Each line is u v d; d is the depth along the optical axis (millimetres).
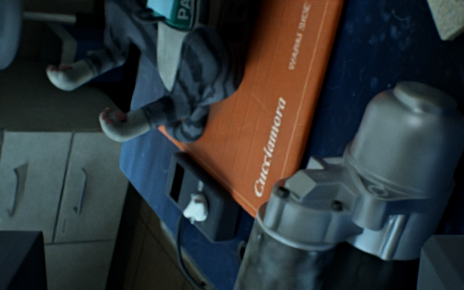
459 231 690
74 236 2720
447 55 701
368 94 783
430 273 137
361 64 791
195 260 1054
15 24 2374
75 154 2578
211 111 991
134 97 1201
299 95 846
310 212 619
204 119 964
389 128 633
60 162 2565
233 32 878
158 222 2778
